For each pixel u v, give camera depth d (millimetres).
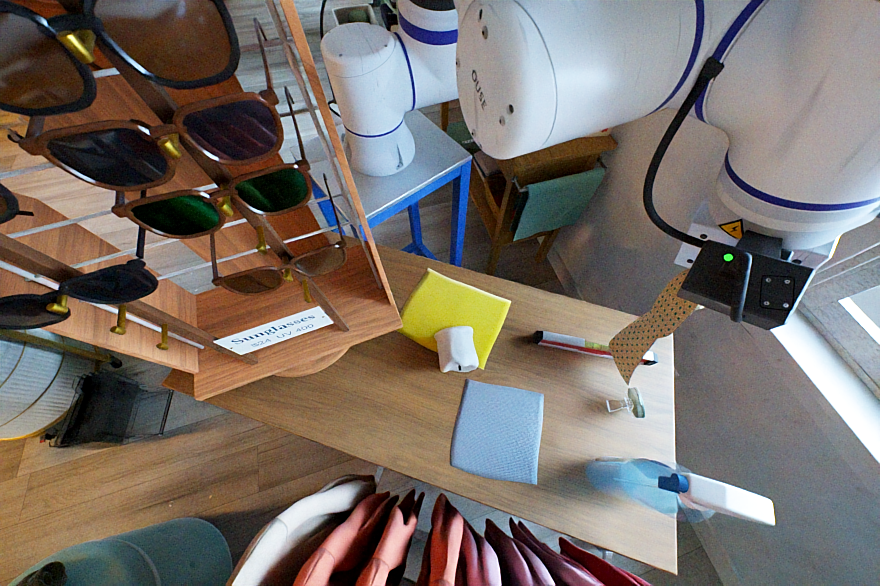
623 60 195
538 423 566
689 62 215
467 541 558
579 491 521
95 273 263
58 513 1260
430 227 1940
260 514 1270
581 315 665
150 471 1331
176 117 192
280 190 263
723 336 947
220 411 1443
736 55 204
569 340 600
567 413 576
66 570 859
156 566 933
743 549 1081
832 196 206
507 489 521
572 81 190
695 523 1252
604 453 547
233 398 578
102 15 148
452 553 395
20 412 1206
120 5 148
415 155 908
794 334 758
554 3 179
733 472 1039
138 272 282
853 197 204
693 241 275
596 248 1415
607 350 605
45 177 2072
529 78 181
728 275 239
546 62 180
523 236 1334
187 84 181
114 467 1336
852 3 147
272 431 1409
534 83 183
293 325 494
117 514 1262
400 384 594
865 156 181
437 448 546
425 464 535
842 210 213
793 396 808
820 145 188
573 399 587
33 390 1216
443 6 599
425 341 631
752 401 914
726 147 805
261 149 229
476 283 695
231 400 576
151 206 234
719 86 218
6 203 199
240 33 2920
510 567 562
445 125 1863
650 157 1025
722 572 1183
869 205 210
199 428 1409
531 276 1795
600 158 1176
